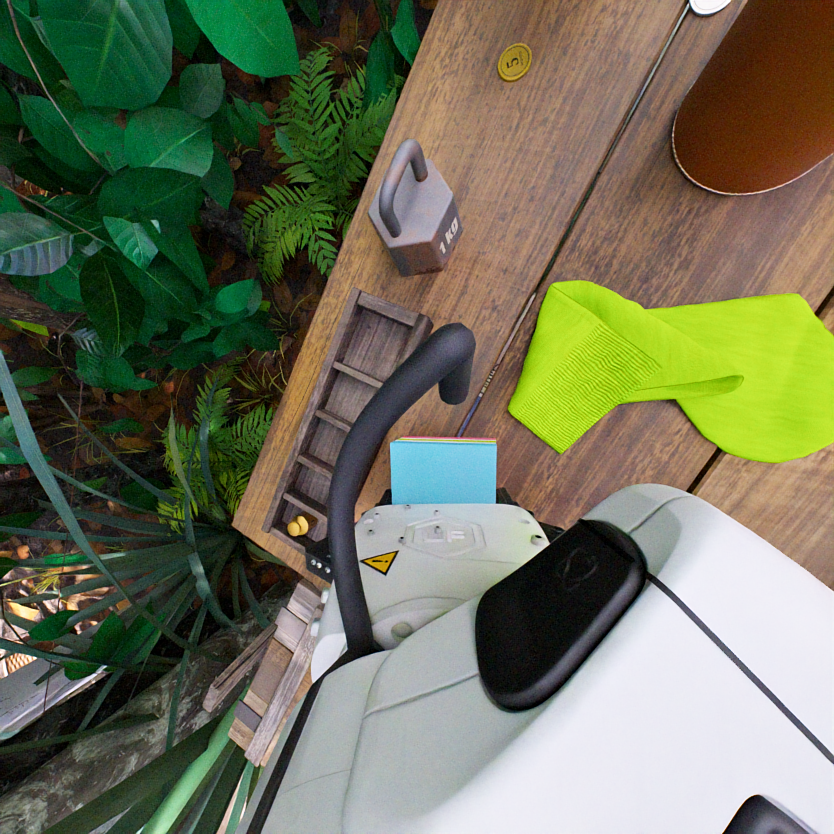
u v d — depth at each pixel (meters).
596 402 0.224
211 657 0.841
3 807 0.592
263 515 0.318
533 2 0.220
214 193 0.694
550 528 0.187
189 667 0.912
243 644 1.036
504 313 0.241
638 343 0.204
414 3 0.960
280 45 0.465
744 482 0.210
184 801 0.634
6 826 0.571
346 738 0.053
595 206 0.220
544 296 0.233
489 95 0.232
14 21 0.415
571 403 0.231
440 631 0.062
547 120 0.223
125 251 0.520
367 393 0.268
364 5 1.000
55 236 0.475
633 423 0.224
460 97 0.237
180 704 0.833
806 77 0.134
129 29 0.398
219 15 0.414
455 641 0.058
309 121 1.043
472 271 0.245
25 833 0.575
